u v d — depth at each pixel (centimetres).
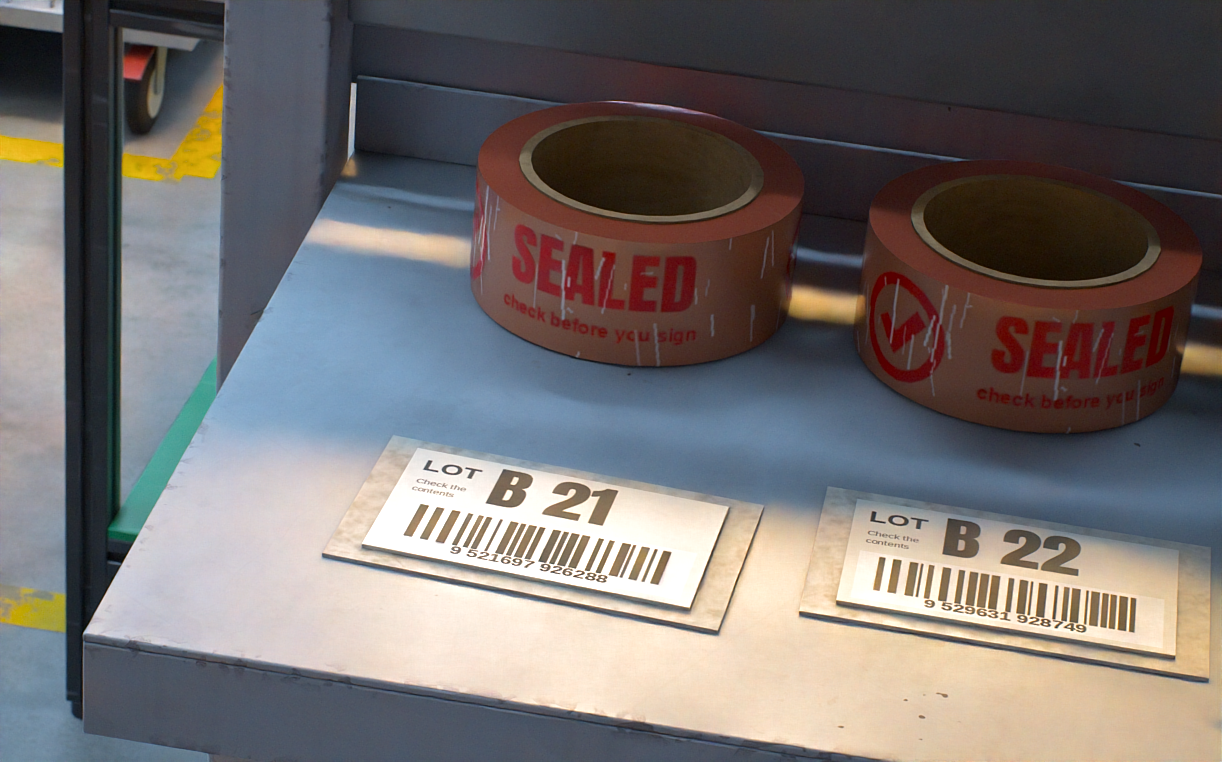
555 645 89.8
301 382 101.9
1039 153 113.6
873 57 110.0
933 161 114.0
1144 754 87.3
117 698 89.3
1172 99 108.9
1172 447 102.7
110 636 88.4
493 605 91.3
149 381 374.8
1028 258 109.9
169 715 89.3
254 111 113.5
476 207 106.9
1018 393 102.0
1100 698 89.6
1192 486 100.5
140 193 418.6
